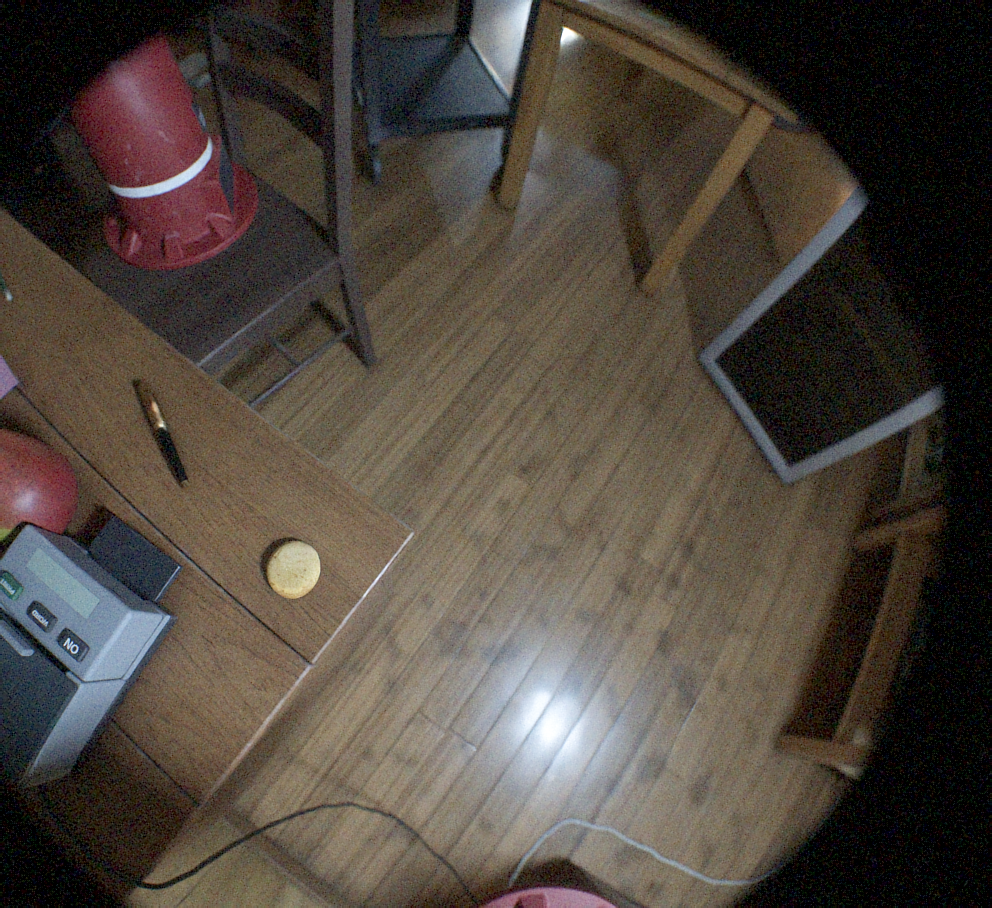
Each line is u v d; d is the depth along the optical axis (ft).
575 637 3.716
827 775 3.387
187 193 1.592
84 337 1.623
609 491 4.148
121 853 1.098
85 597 1.066
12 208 4.885
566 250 5.070
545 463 4.203
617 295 4.900
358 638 3.088
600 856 3.174
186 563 1.382
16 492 1.120
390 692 3.506
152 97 1.261
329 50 1.843
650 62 3.128
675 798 3.330
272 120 5.609
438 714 3.474
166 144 1.400
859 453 4.464
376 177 5.043
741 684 3.644
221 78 2.539
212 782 1.189
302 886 2.816
